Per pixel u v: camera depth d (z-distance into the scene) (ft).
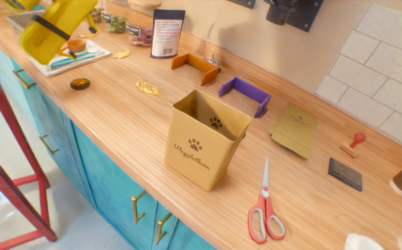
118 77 2.120
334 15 1.774
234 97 2.248
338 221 1.352
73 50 2.280
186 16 2.761
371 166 1.867
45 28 1.285
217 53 2.701
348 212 1.423
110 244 3.493
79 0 1.359
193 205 1.277
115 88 1.977
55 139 2.968
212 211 1.270
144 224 2.124
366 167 1.841
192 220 1.217
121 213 2.595
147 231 2.191
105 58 2.359
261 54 2.410
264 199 1.358
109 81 2.042
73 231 3.497
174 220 1.588
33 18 1.237
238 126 1.287
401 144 1.856
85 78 1.978
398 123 1.815
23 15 2.413
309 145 1.813
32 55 1.277
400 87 1.688
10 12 4.071
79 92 1.837
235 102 2.183
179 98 2.047
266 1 1.484
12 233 3.216
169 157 1.396
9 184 2.036
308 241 1.212
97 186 2.697
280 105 2.325
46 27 1.255
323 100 2.163
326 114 2.206
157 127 1.708
